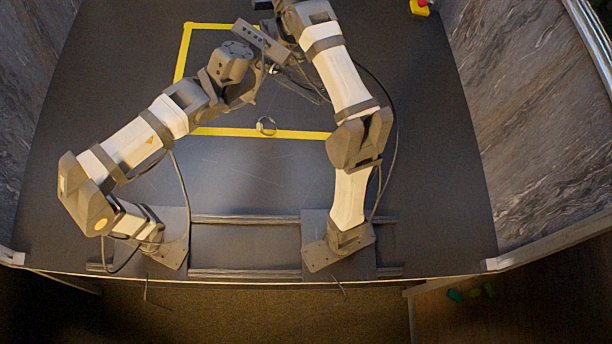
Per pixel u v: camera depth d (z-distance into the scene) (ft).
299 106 3.901
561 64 2.675
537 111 3.035
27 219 3.036
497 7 3.525
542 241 2.775
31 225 3.022
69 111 3.525
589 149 2.407
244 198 3.438
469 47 4.159
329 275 3.183
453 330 5.594
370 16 4.599
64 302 4.930
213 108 2.067
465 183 3.827
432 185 3.759
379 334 5.445
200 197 3.383
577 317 5.917
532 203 3.100
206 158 3.538
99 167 1.735
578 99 2.508
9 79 2.806
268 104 3.861
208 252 3.203
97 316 4.950
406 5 4.806
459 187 3.797
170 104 1.967
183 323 5.131
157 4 4.234
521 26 3.166
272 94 3.915
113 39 3.948
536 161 3.061
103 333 4.869
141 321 5.041
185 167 3.474
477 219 3.682
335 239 2.909
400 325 5.536
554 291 6.074
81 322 4.867
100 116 3.553
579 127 2.512
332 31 2.119
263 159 3.614
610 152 2.194
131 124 1.878
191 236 3.235
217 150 3.585
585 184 2.447
